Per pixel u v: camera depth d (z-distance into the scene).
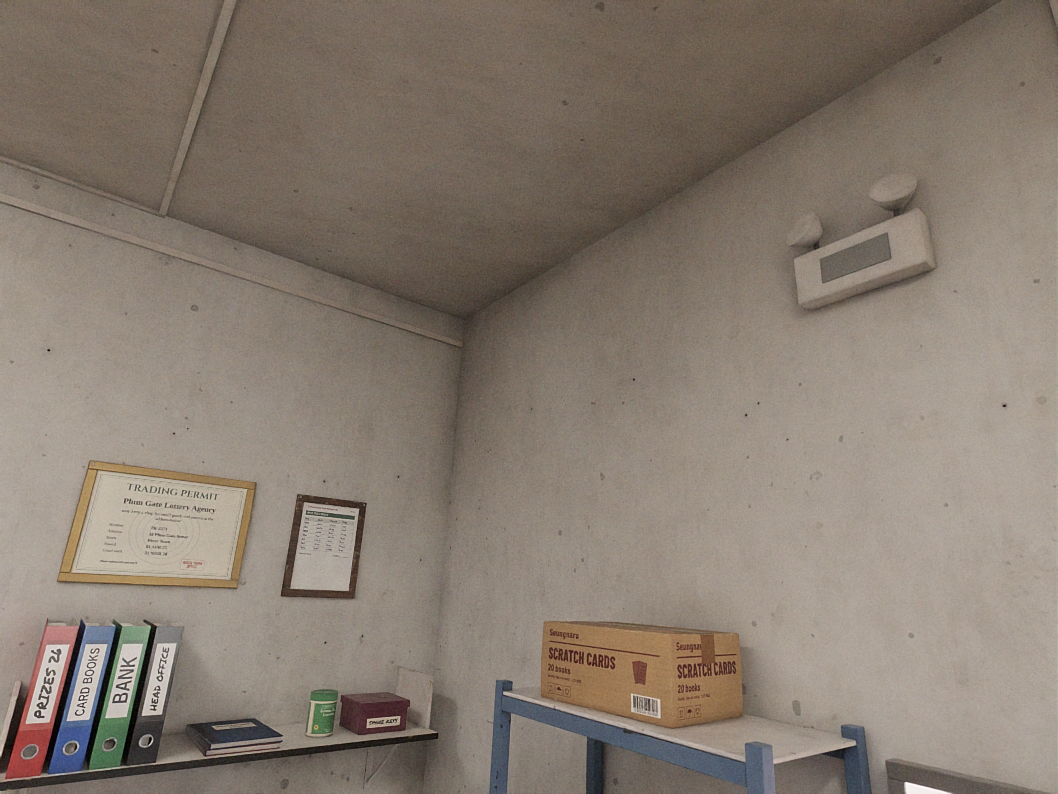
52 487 1.697
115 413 1.826
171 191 1.882
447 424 2.544
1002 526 0.999
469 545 2.270
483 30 1.301
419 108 1.523
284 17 1.293
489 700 1.969
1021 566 0.968
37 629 1.614
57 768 1.365
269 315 2.178
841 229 1.349
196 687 1.805
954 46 1.239
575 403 1.958
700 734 1.049
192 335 2.005
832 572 1.199
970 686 0.986
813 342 1.342
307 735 1.788
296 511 2.078
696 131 1.554
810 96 1.430
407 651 2.228
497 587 2.071
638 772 1.454
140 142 1.691
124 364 1.867
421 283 2.406
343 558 2.149
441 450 2.499
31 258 1.779
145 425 1.867
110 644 1.469
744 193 1.593
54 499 1.694
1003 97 1.144
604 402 1.847
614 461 1.756
